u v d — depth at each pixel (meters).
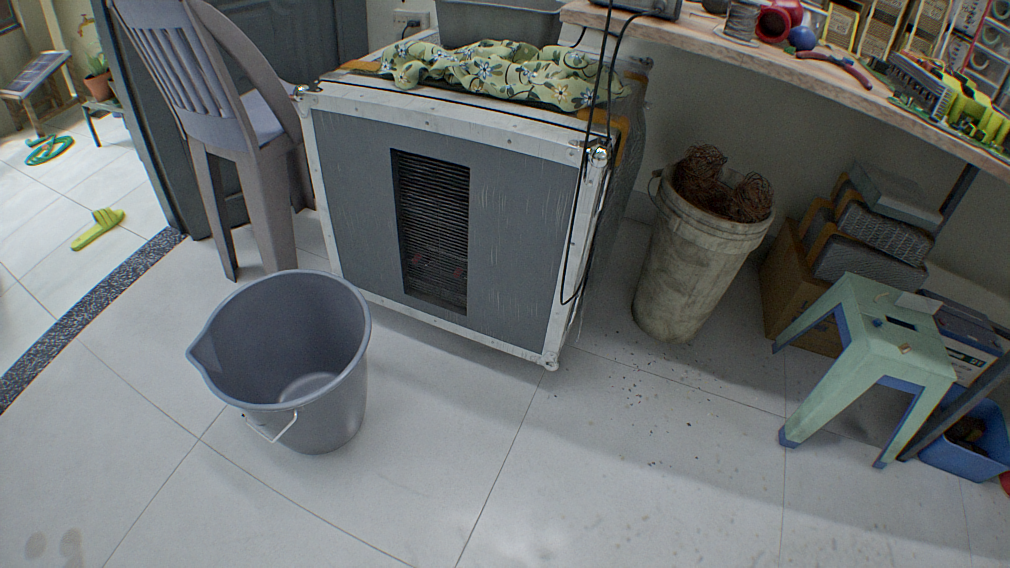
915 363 0.678
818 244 0.993
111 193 1.438
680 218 0.873
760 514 0.806
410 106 0.655
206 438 0.831
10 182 1.497
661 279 1.010
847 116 0.997
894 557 0.711
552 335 0.854
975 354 0.952
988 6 0.490
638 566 0.736
